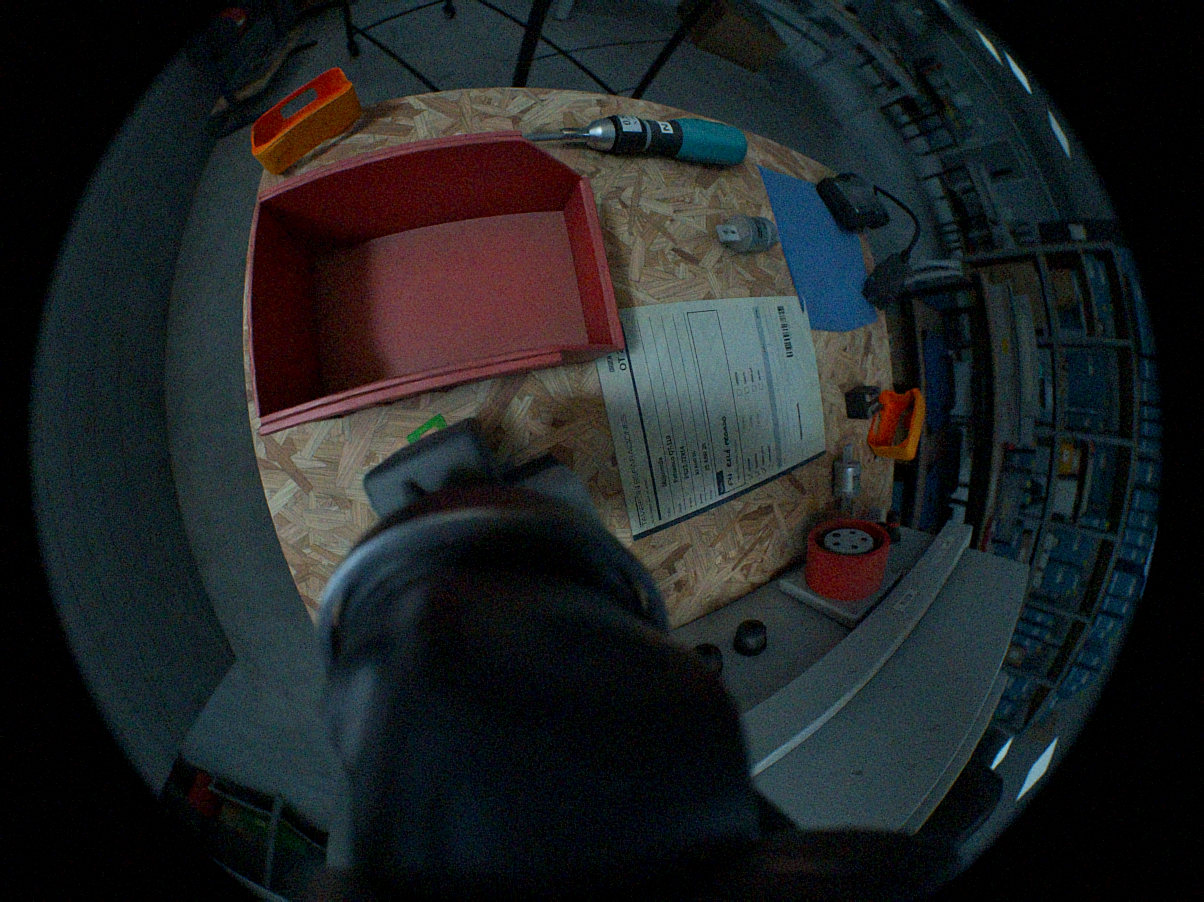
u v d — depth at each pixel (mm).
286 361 111
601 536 54
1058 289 474
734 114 1151
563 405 202
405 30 610
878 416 320
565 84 895
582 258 175
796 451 268
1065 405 628
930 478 1274
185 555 557
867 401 268
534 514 50
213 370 627
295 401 117
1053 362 753
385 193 116
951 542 198
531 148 117
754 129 1195
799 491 276
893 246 1684
